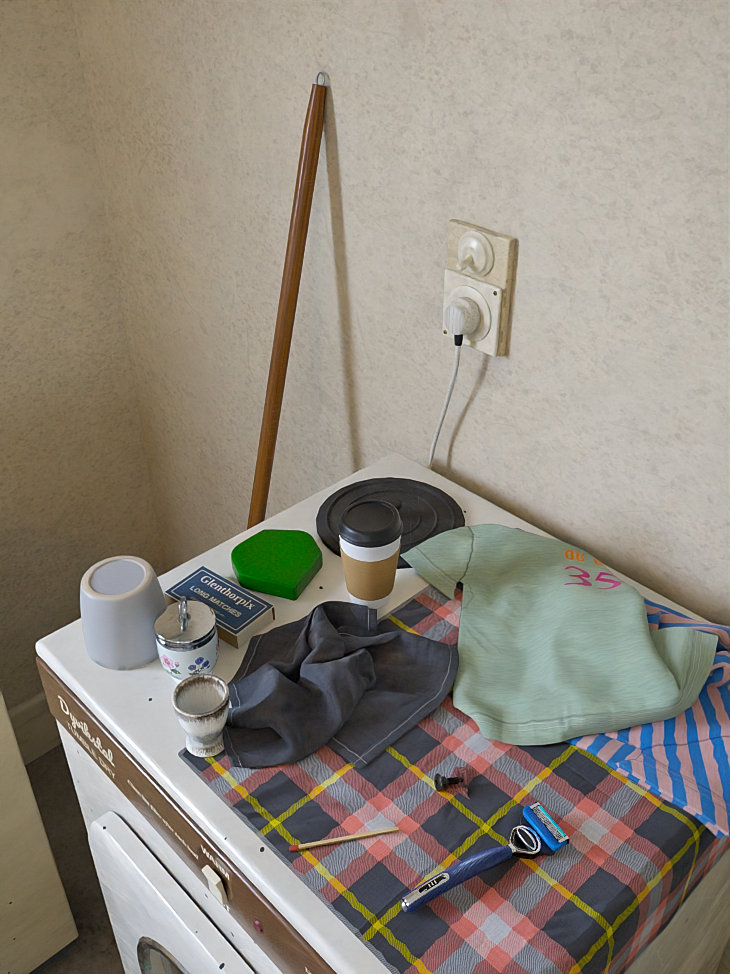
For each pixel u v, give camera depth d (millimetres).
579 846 759
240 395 1575
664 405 965
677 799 784
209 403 1663
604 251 944
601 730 840
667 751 824
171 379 1732
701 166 836
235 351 1531
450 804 793
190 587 993
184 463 1832
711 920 1008
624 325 962
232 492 1734
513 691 880
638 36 831
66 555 1912
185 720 802
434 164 1062
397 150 1095
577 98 899
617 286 950
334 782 812
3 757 1358
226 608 966
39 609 1921
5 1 1407
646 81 842
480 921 708
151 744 848
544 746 841
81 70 1527
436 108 1028
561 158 938
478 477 1219
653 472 1010
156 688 904
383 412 1310
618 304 957
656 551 1051
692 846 770
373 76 1076
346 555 951
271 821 780
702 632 877
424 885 713
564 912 713
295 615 986
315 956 710
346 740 847
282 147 1242
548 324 1034
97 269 1695
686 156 843
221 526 1824
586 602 927
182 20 1289
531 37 909
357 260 1223
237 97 1269
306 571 1012
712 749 823
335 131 1157
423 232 1117
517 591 990
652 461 1005
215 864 796
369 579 958
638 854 751
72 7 1476
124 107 1482
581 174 928
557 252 987
